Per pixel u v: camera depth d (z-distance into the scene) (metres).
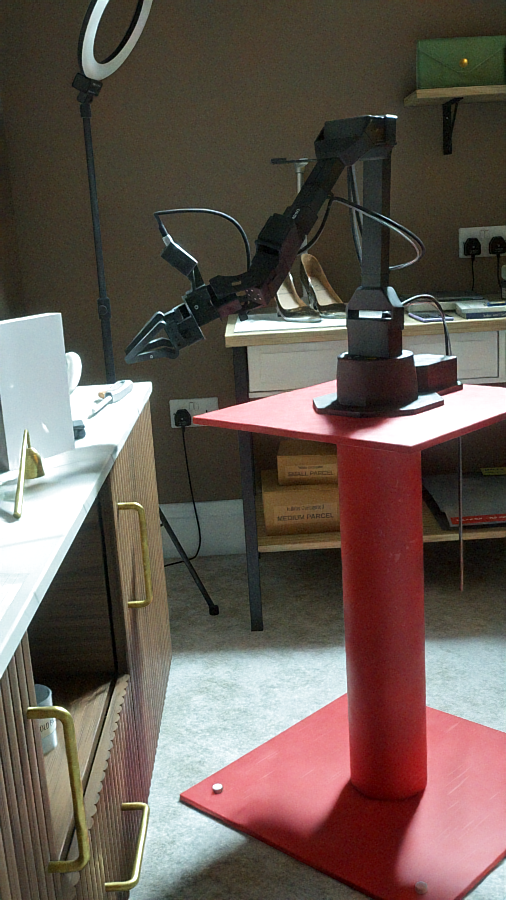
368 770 1.737
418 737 1.727
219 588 2.814
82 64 2.341
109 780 1.198
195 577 2.633
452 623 2.479
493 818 1.664
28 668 0.842
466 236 2.870
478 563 2.875
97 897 1.073
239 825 1.695
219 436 3.019
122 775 1.299
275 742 1.953
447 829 1.644
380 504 1.606
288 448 2.681
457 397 1.649
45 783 0.872
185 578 2.909
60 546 0.978
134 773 1.406
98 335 2.944
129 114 2.794
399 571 1.636
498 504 2.623
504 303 2.334
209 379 2.977
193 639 2.485
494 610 2.540
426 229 2.874
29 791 0.816
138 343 1.398
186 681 2.263
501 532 2.529
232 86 2.778
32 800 0.823
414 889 1.503
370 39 2.749
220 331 2.943
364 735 1.724
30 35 2.742
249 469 2.409
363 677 1.696
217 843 1.668
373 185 1.555
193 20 2.735
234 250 2.886
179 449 3.028
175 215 2.862
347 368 1.583
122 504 1.412
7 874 0.740
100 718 1.304
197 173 2.834
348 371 1.582
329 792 1.772
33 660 1.429
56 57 2.757
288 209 1.471
